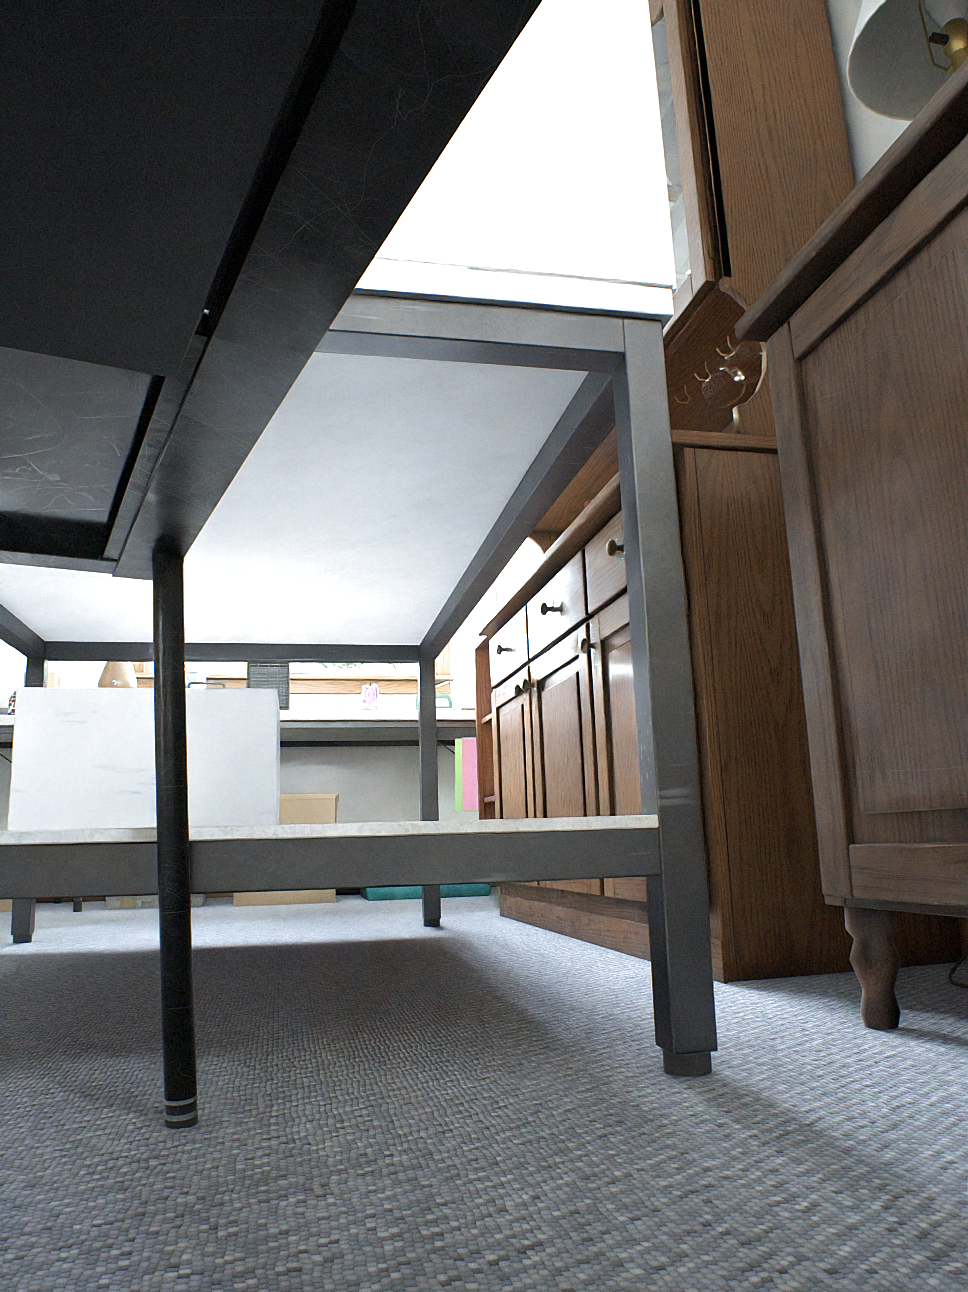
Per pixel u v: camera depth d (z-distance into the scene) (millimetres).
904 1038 910
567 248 934
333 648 2457
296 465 1300
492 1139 653
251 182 308
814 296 1019
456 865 802
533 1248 472
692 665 1436
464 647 4555
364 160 322
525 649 2348
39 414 546
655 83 1010
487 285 914
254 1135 675
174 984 706
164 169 295
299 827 782
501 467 1332
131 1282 441
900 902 895
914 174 863
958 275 797
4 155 285
